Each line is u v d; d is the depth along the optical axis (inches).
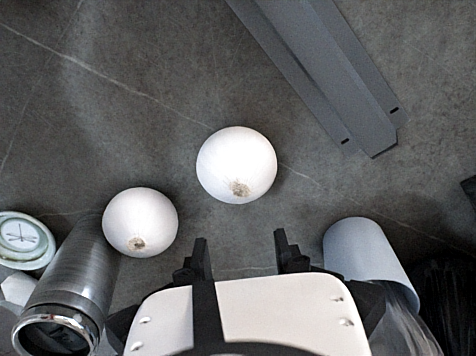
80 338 18.57
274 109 19.74
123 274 25.16
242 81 19.08
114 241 20.44
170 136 20.51
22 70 18.92
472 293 22.35
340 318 7.15
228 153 18.16
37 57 18.62
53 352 19.04
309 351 4.05
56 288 18.19
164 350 6.79
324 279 8.48
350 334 6.77
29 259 23.90
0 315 80.56
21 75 19.04
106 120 20.11
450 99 19.41
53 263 19.80
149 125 20.22
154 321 7.68
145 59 18.61
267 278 8.77
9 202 22.59
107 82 19.16
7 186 22.07
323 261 24.48
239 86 19.20
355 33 17.96
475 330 21.61
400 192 22.02
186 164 21.29
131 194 20.39
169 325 7.44
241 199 18.78
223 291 8.35
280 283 8.43
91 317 18.02
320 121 19.90
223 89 19.28
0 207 22.76
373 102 18.93
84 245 20.56
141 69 18.84
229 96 19.44
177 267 24.83
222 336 6.38
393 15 17.57
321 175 21.54
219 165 18.28
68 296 17.94
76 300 17.96
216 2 17.39
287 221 23.04
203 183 19.18
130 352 7.01
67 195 22.32
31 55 18.57
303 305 7.53
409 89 19.19
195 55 18.50
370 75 18.75
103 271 19.98
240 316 7.33
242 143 18.24
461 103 19.50
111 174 21.64
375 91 19.13
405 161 21.08
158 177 21.70
